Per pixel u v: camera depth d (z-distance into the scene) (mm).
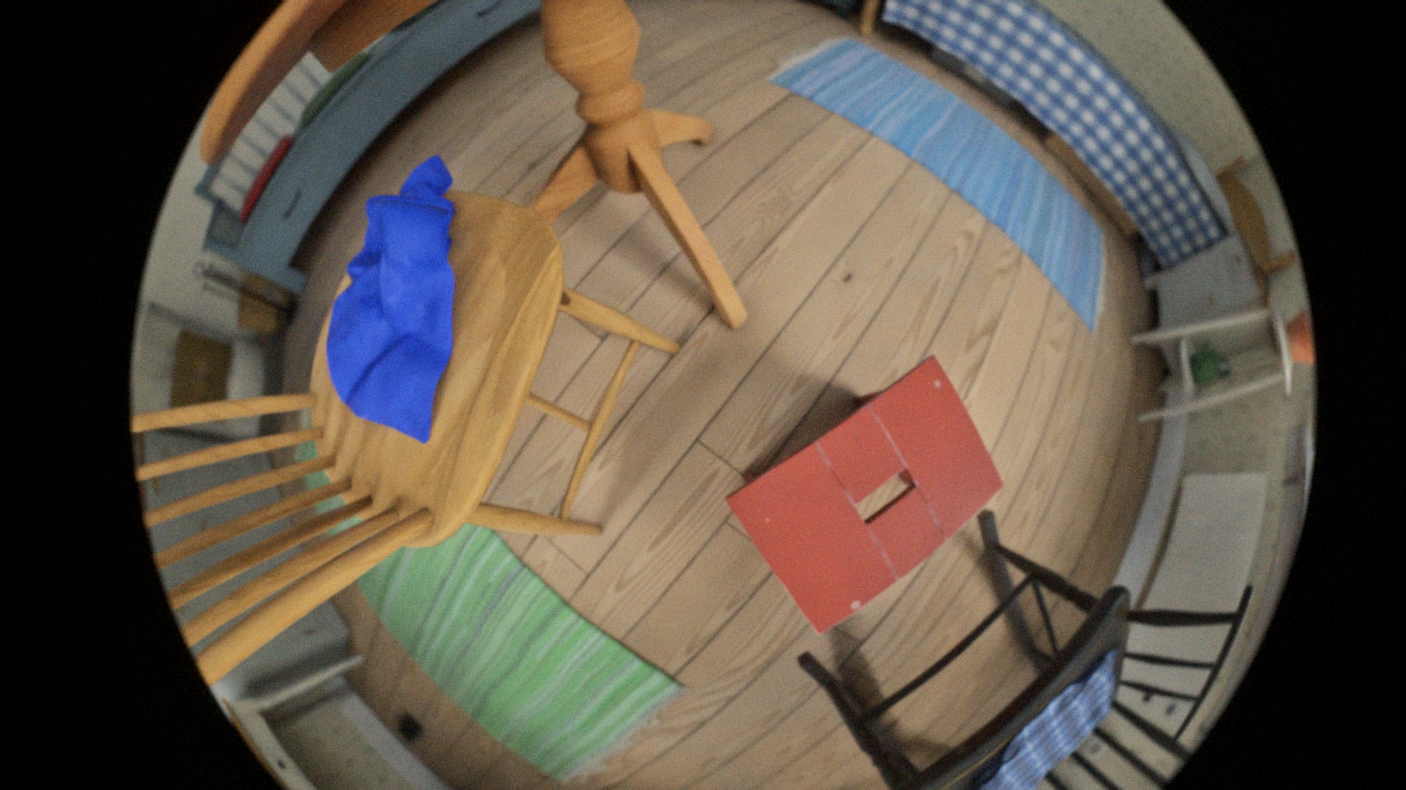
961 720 567
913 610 630
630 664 613
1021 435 683
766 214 759
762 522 418
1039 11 397
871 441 431
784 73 843
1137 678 252
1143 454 664
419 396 240
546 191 560
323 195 644
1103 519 641
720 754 575
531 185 784
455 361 257
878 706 415
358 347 238
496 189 787
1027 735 194
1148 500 621
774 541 415
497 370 255
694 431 690
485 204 279
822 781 550
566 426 692
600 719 586
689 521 666
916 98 839
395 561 634
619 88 363
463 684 585
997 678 585
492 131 832
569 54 266
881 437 432
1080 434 680
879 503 667
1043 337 719
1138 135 380
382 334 256
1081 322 728
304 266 794
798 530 416
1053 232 767
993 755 199
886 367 708
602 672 609
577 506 669
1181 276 512
